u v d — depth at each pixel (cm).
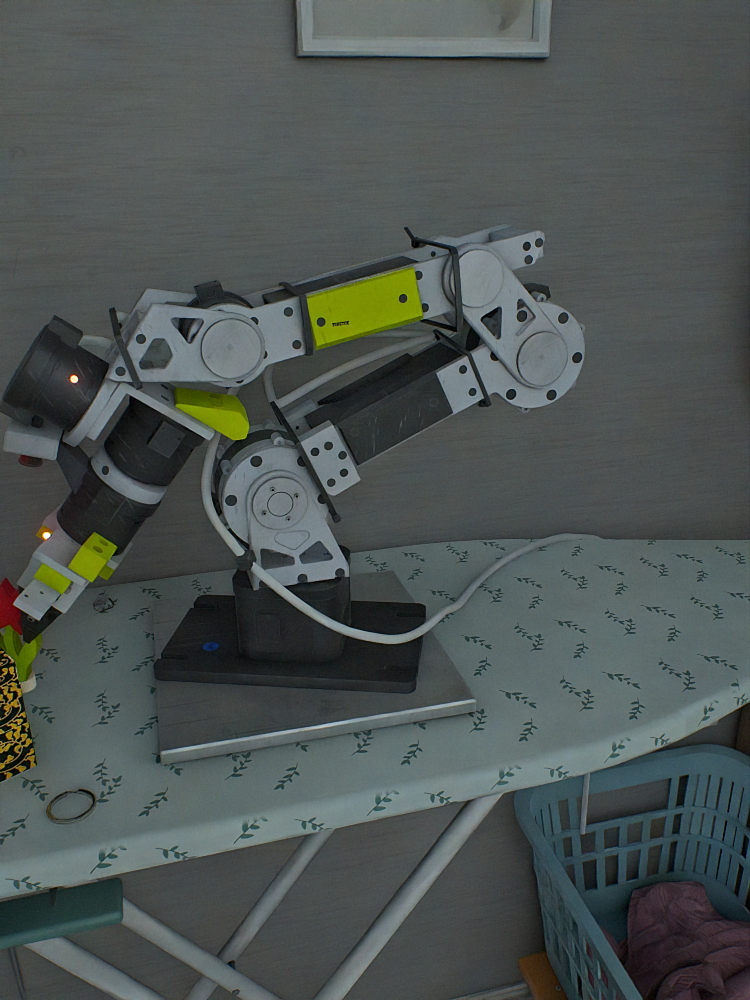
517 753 64.0
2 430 87.5
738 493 114.5
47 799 60.3
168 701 68.5
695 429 109.3
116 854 56.4
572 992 110.7
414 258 69.8
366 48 83.0
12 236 81.8
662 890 119.5
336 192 88.2
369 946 79.0
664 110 94.3
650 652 76.2
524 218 94.3
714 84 94.7
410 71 86.1
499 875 126.8
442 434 100.4
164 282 86.8
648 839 124.6
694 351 105.5
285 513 66.9
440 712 67.5
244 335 61.5
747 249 102.7
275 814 59.0
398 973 128.2
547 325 68.0
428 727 67.0
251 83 82.7
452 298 65.1
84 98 79.5
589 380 103.1
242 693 69.3
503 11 85.7
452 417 100.0
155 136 82.1
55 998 113.3
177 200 84.5
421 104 87.5
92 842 56.5
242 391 92.6
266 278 89.3
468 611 83.3
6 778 62.2
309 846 94.2
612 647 77.0
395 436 67.8
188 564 97.7
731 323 105.5
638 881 125.9
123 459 64.0
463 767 62.7
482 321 69.1
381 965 126.7
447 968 130.5
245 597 69.9
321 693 69.1
